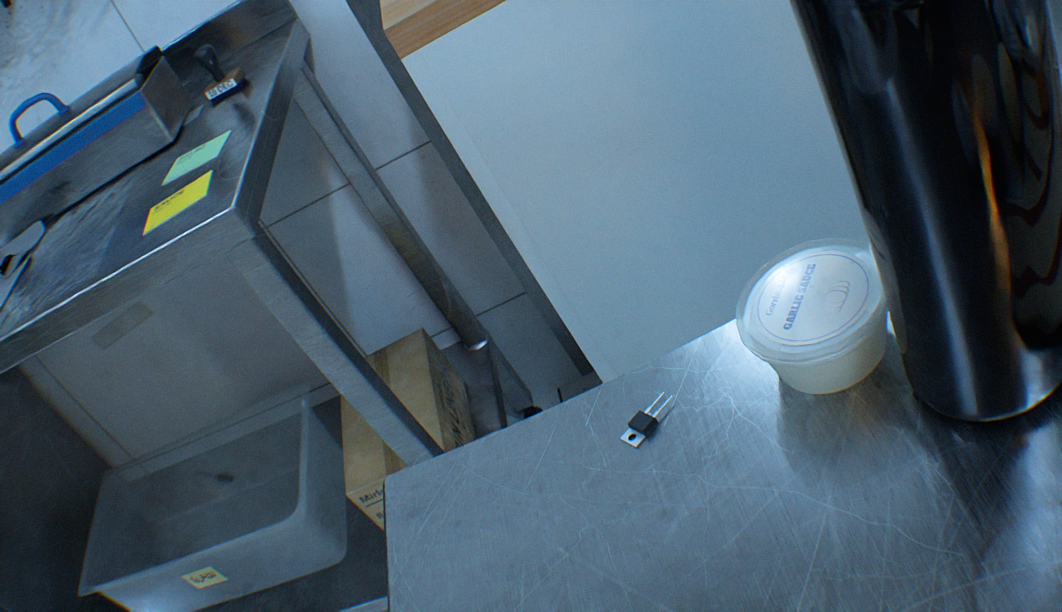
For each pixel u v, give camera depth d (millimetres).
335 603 1147
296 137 1396
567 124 1009
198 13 1279
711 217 1108
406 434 985
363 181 1369
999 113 210
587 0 956
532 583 319
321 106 1304
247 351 1559
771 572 278
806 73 1058
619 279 1112
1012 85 207
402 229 1417
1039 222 231
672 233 1103
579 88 995
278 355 1574
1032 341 253
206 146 975
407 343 1397
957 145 216
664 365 394
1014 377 262
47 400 1540
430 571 344
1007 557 236
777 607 265
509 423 1686
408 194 1474
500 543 343
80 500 1461
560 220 1057
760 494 310
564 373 1700
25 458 1368
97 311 813
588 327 1132
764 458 324
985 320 249
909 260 251
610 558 315
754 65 1036
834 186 1138
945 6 196
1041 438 266
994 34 199
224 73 1231
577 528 335
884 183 239
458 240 1529
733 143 1072
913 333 275
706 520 311
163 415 1597
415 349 1375
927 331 266
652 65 1005
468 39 942
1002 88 207
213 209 806
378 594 1136
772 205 1124
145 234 840
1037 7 204
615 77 1000
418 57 936
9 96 1267
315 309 909
